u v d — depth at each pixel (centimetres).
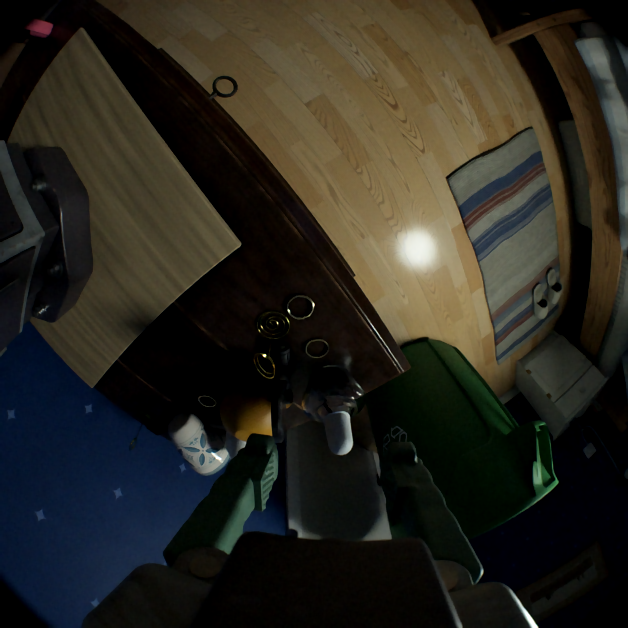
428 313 89.4
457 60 36.0
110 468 28.4
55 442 20.6
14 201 6.5
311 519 65.1
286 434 86.4
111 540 17.7
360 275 78.7
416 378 80.3
